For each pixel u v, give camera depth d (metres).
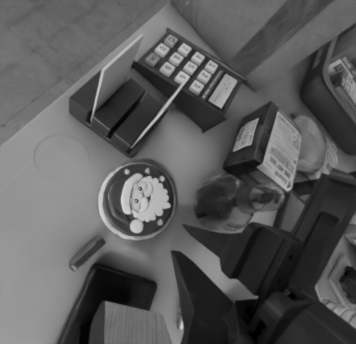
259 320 0.092
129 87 0.245
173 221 0.278
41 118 0.222
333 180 0.091
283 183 0.300
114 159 0.254
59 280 0.204
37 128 0.219
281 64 0.349
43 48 0.931
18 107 0.840
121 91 0.239
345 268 0.449
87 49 1.032
